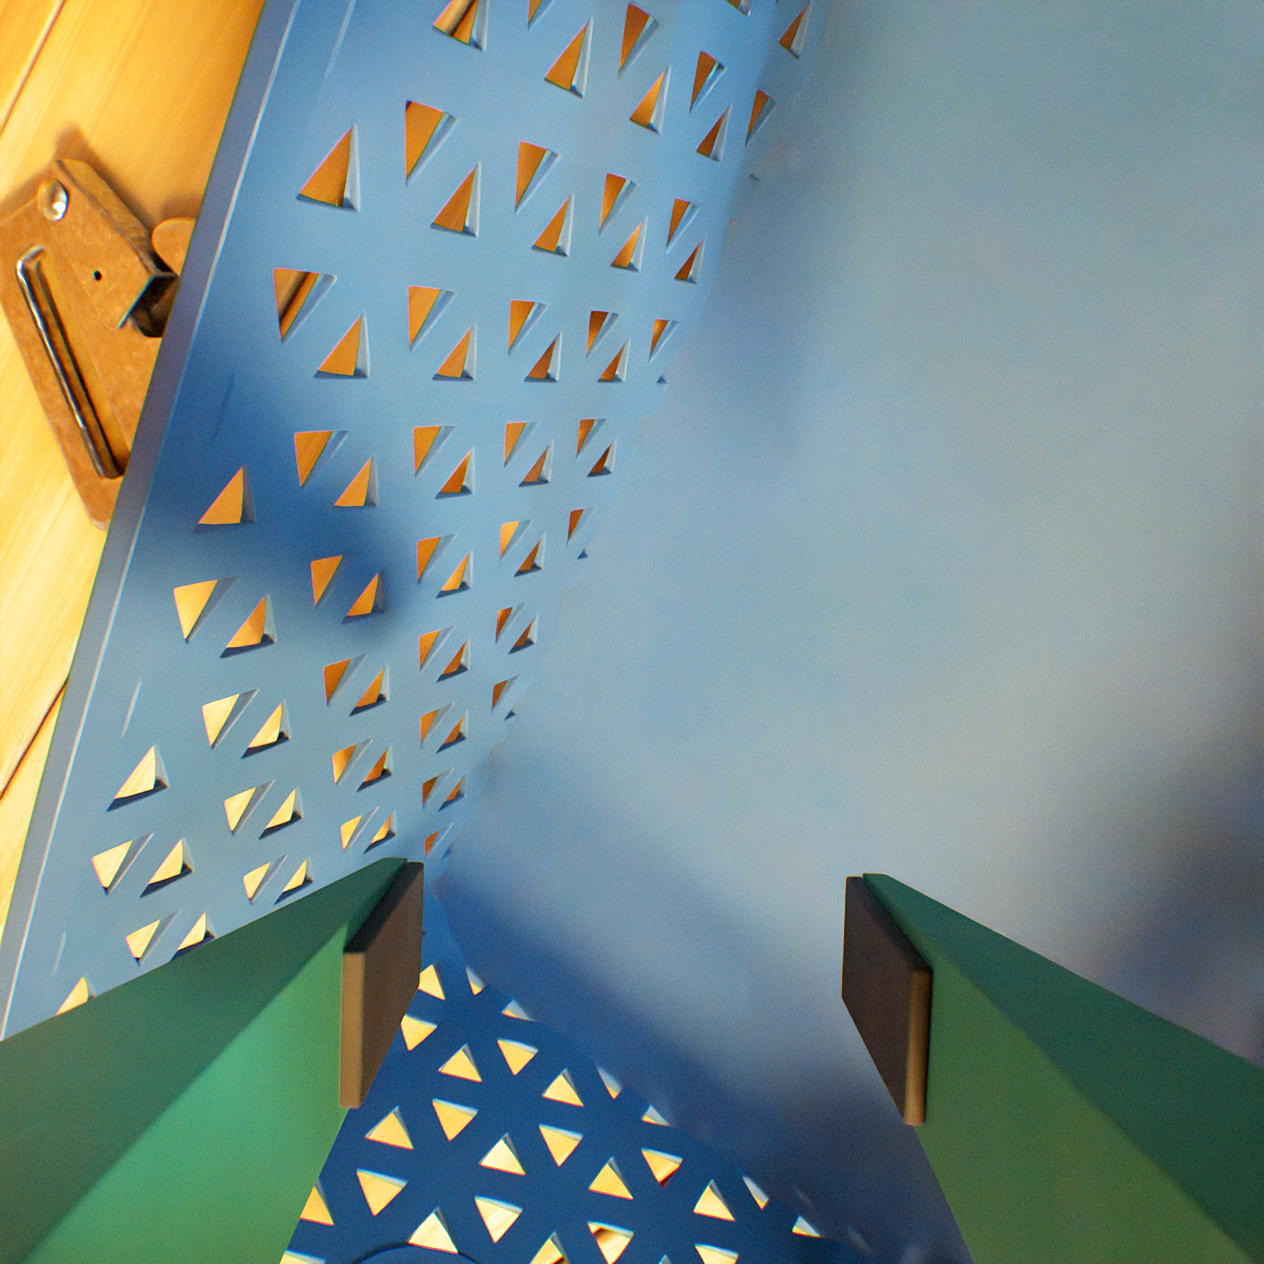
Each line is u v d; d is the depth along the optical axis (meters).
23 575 0.293
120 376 0.257
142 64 0.247
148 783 0.290
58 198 0.247
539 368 0.224
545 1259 0.269
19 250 0.260
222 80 0.240
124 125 0.252
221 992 0.087
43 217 0.255
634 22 0.203
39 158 0.264
